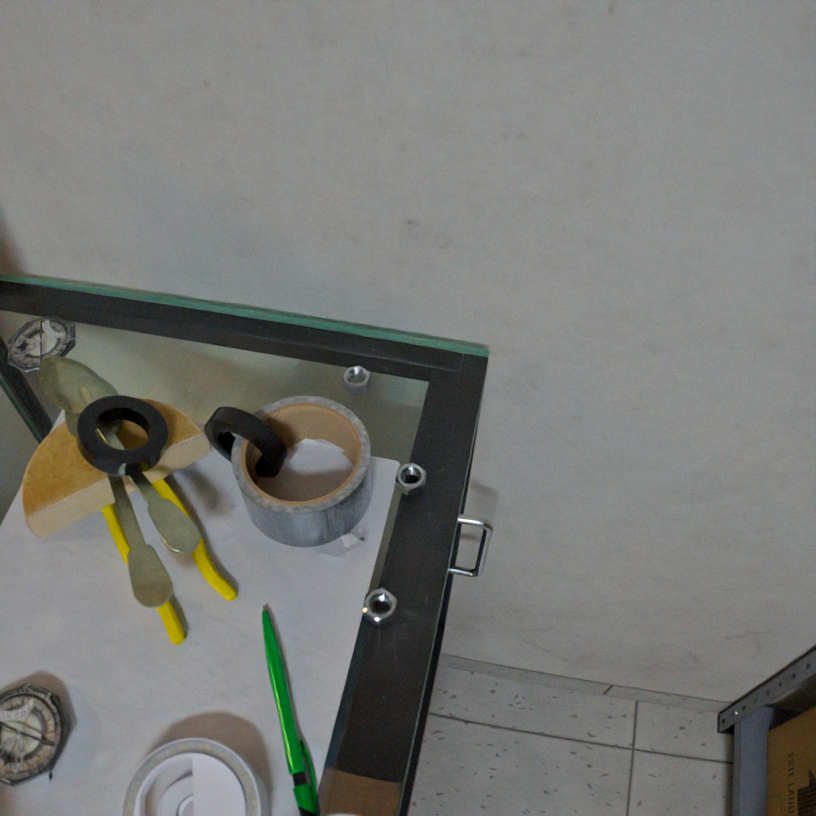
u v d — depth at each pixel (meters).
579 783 1.277
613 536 0.874
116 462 0.457
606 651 1.188
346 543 0.501
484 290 0.594
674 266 0.533
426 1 0.408
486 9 0.405
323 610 0.478
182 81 0.483
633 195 0.491
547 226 0.529
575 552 0.925
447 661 1.370
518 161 0.489
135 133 0.527
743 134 0.433
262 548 0.502
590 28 0.401
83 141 0.541
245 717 0.435
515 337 0.631
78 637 0.458
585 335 0.612
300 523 0.473
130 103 0.505
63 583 0.479
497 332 0.631
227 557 0.496
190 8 0.436
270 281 0.635
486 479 0.825
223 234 0.599
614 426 0.703
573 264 0.553
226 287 0.652
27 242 0.650
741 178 0.459
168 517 0.454
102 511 0.498
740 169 0.454
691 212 0.491
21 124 0.535
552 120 0.458
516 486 0.825
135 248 0.631
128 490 0.502
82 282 0.684
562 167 0.485
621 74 0.421
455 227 0.547
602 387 0.660
